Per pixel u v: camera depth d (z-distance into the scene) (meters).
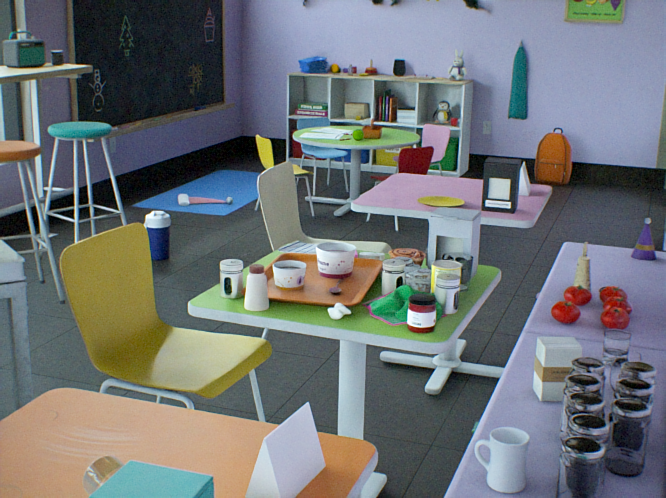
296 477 1.497
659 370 2.778
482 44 7.895
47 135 6.051
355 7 8.180
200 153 8.068
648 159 7.677
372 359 4.016
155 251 5.358
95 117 6.499
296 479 1.496
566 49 7.680
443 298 2.328
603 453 1.940
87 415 1.747
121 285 2.892
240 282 2.417
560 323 3.153
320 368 3.909
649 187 7.722
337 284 2.500
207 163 8.213
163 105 7.358
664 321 3.196
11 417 1.732
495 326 4.445
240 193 7.098
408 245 5.814
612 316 3.068
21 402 2.662
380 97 7.975
